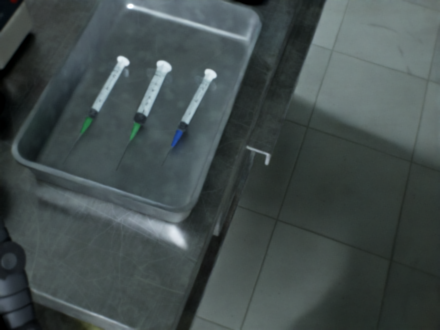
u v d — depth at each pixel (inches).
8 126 22.65
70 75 22.83
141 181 21.74
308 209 57.58
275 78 27.15
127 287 19.71
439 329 52.29
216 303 52.28
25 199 21.12
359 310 52.73
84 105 23.32
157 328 19.08
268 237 55.82
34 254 20.10
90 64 24.22
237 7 24.30
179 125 22.56
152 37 25.34
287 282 53.65
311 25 28.99
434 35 70.53
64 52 24.67
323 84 65.66
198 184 19.87
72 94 23.34
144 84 24.03
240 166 27.91
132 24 25.65
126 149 22.40
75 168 21.85
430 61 68.39
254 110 23.75
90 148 22.33
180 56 24.89
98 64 24.41
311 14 29.37
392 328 52.08
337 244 55.88
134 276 19.92
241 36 25.45
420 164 61.11
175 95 23.84
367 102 64.76
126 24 25.63
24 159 19.95
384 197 58.78
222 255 54.61
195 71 24.53
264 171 59.47
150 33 25.45
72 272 19.86
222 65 24.78
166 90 23.94
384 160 61.02
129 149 22.41
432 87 66.40
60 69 21.99
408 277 54.61
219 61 24.89
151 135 22.79
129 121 23.06
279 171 59.57
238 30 25.28
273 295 52.95
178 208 19.37
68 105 23.15
